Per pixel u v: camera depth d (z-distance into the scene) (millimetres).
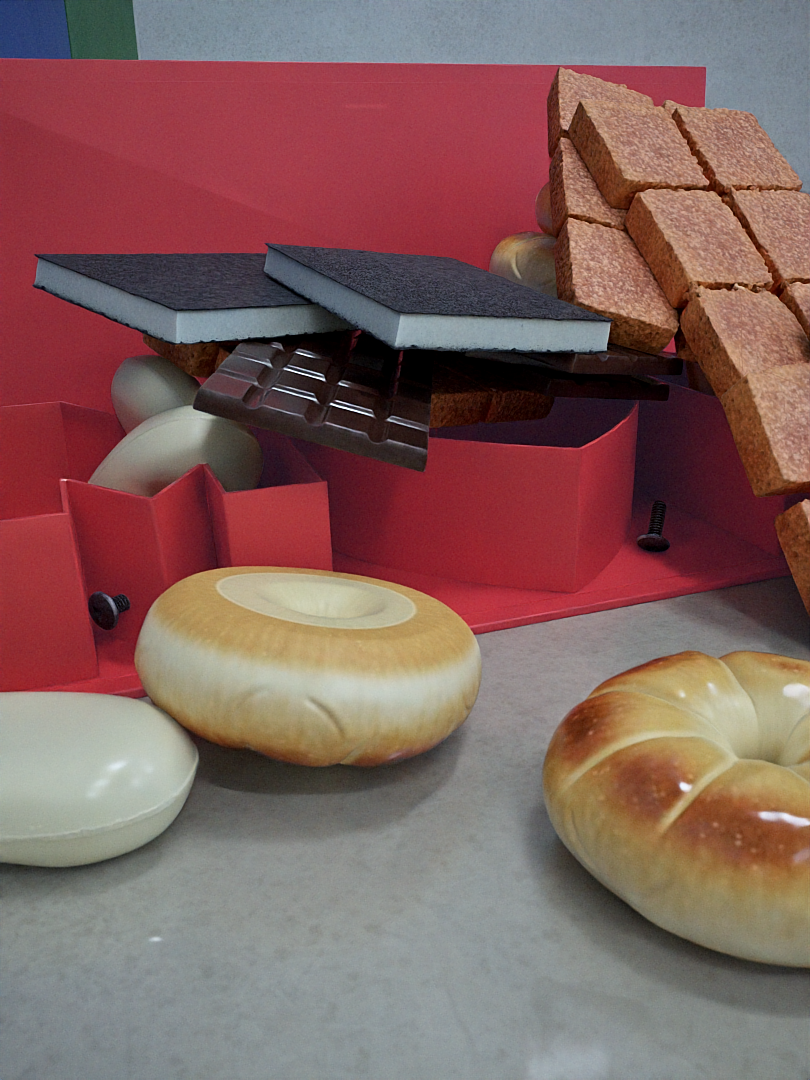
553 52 1325
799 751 244
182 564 346
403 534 409
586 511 384
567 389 411
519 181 588
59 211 508
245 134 529
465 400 434
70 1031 204
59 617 323
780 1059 194
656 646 357
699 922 208
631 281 418
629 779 223
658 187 438
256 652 253
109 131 506
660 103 606
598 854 224
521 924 230
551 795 240
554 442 540
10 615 318
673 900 209
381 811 270
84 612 326
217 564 374
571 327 375
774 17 1334
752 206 447
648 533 428
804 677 261
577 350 381
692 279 404
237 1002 210
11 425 456
